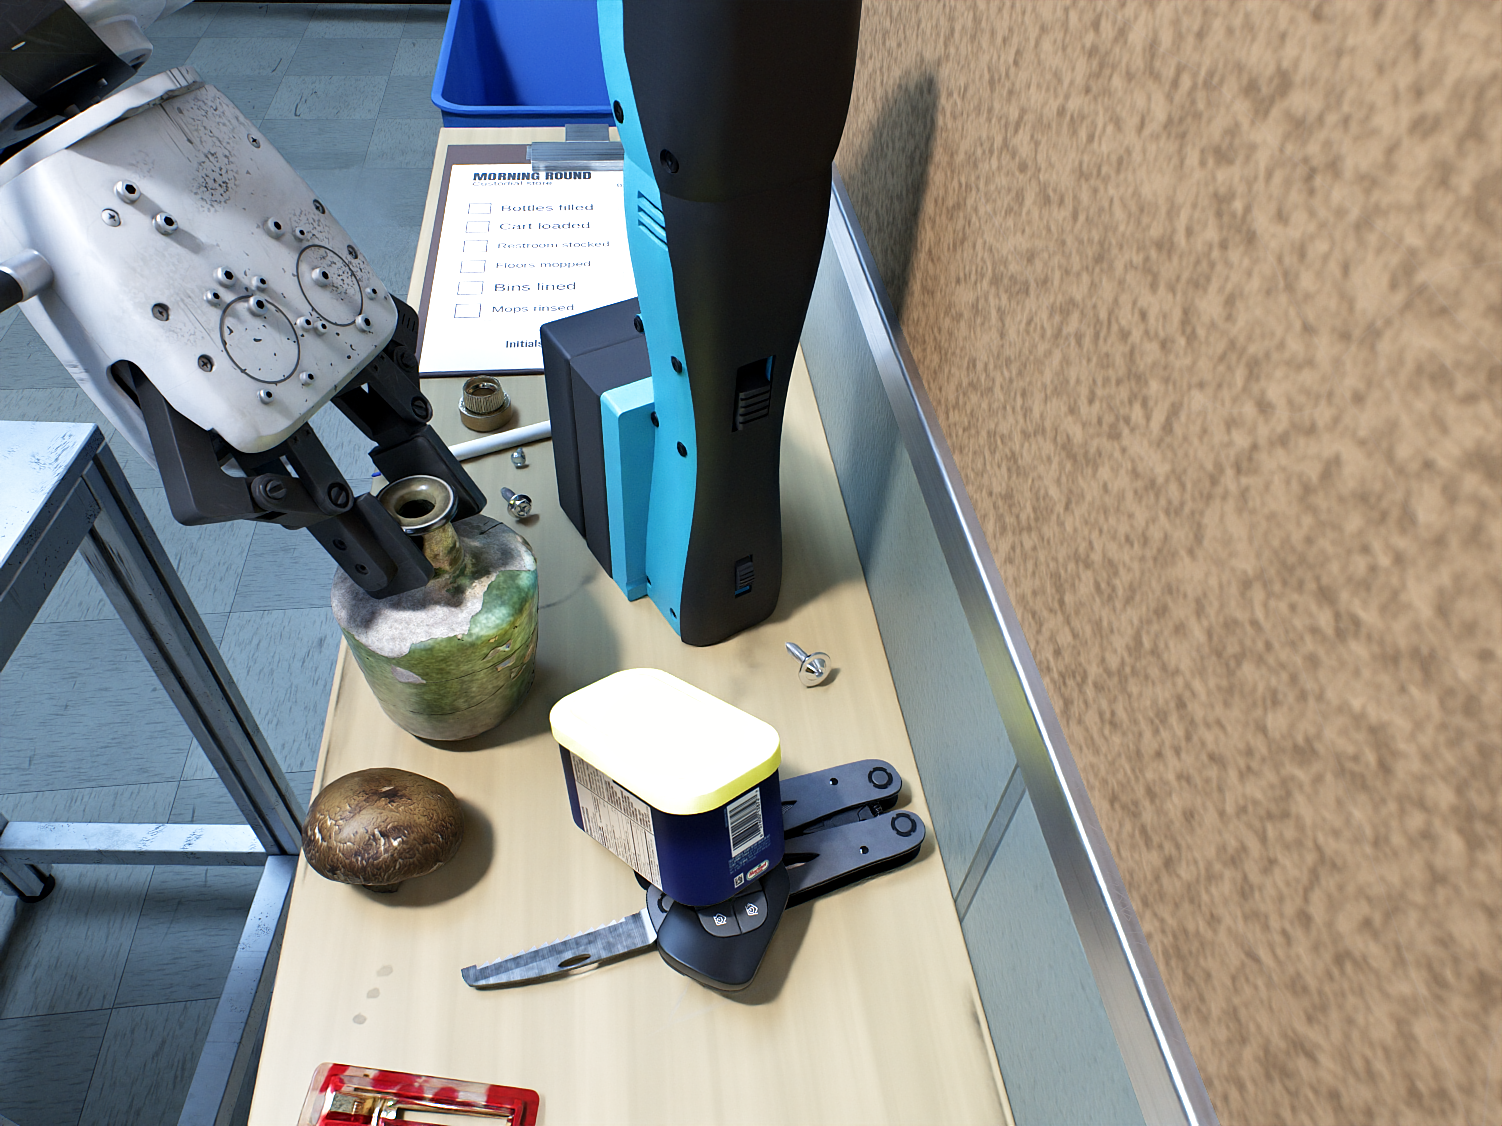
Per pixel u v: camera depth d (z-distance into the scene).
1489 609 0.131
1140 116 0.210
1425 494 0.141
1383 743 0.151
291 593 1.618
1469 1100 0.139
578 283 0.695
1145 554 0.217
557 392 0.473
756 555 0.457
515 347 0.640
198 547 1.677
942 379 0.346
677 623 0.481
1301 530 0.167
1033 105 0.261
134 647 1.530
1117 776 0.236
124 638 1.541
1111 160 0.223
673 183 0.315
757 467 0.421
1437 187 0.136
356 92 2.937
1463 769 0.137
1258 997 0.186
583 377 0.435
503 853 0.407
